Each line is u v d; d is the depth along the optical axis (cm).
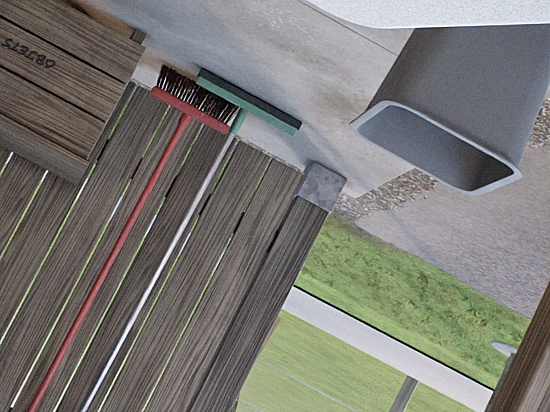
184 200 507.0
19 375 490.8
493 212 471.5
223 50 445.6
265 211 511.6
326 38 392.0
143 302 481.2
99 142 504.1
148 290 480.5
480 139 260.8
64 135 458.7
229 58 450.3
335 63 407.5
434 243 546.0
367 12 90.2
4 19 499.8
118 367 496.8
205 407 500.5
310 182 515.0
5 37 458.8
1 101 456.4
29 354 492.2
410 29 357.3
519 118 263.0
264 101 475.9
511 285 549.8
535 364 204.0
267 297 508.3
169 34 456.8
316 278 724.2
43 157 477.3
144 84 531.1
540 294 541.5
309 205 514.5
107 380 495.7
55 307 495.4
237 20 413.1
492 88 262.9
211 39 441.0
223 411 501.4
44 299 495.0
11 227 495.7
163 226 504.7
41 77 459.4
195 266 505.2
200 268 505.4
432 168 289.6
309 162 520.7
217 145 511.1
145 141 506.9
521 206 451.0
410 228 542.2
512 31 265.5
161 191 506.0
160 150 507.5
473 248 525.7
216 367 502.6
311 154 509.3
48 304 495.1
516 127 262.6
